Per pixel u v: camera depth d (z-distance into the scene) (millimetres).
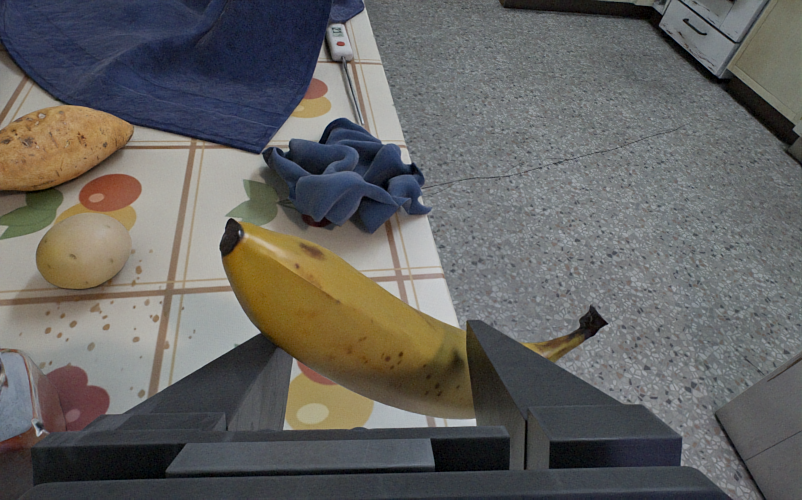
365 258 375
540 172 1740
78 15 551
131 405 278
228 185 409
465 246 1446
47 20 539
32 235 348
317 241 380
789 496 1000
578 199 1667
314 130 475
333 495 66
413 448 79
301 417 287
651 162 1882
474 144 1800
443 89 2036
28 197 371
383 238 392
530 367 131
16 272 326
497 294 1341
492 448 83
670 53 2617
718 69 2361
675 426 1147
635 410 100
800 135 1968
